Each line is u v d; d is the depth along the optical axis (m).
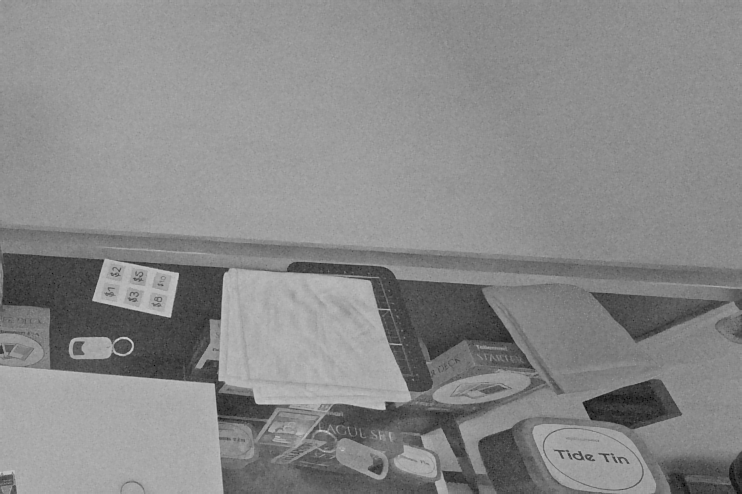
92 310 0.721
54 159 0.500
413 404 0.739
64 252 0.597
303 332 0.493
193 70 0.402
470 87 0.390
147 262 0.606
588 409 0.705
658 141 0.412
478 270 0.546
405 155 0.451
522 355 0.621
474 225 0.517
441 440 1.080
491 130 0.420
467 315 0.631
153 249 0.576
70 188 0.533
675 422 0.876
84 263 0.622
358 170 0.471
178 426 0.449
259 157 0.471
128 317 0.728
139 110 0.440
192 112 0.436
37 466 0.433
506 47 0.361
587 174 0.448
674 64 0.358
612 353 0.461
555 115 0.402
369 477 0.965
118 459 0.434
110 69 0.409
